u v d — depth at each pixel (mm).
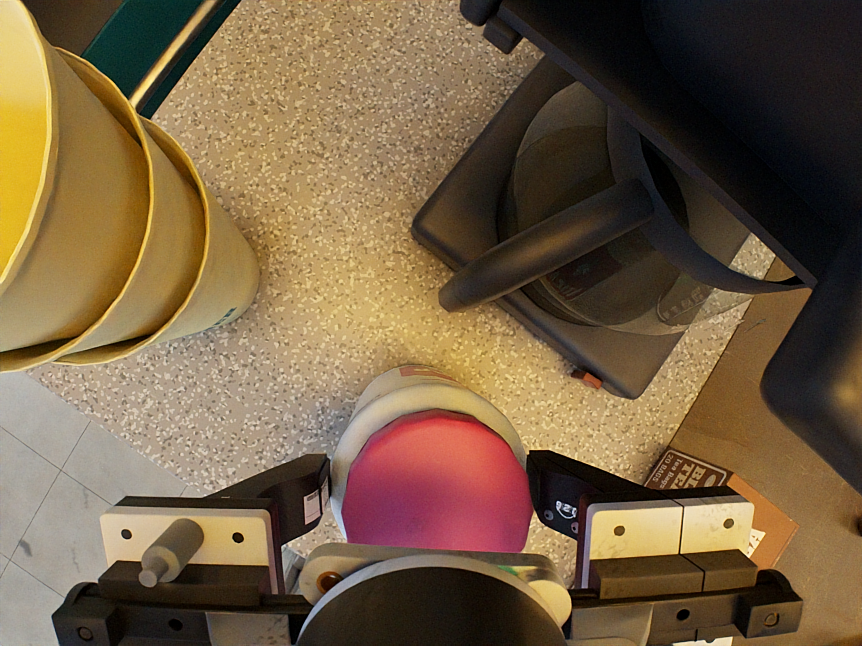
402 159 327
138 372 311
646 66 96
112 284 139
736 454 349
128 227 135
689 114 97
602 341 298
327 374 322
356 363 324
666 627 105
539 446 335
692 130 97
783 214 99
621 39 95
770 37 68
